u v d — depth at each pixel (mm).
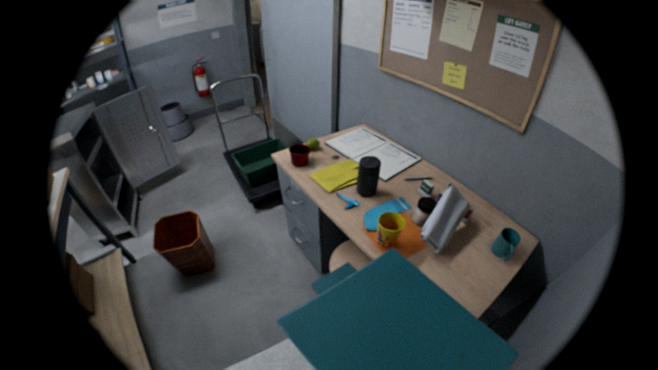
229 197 2042
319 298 347
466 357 271
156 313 1250
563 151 683
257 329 1264
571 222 732
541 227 854
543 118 701
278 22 1669
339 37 1340
